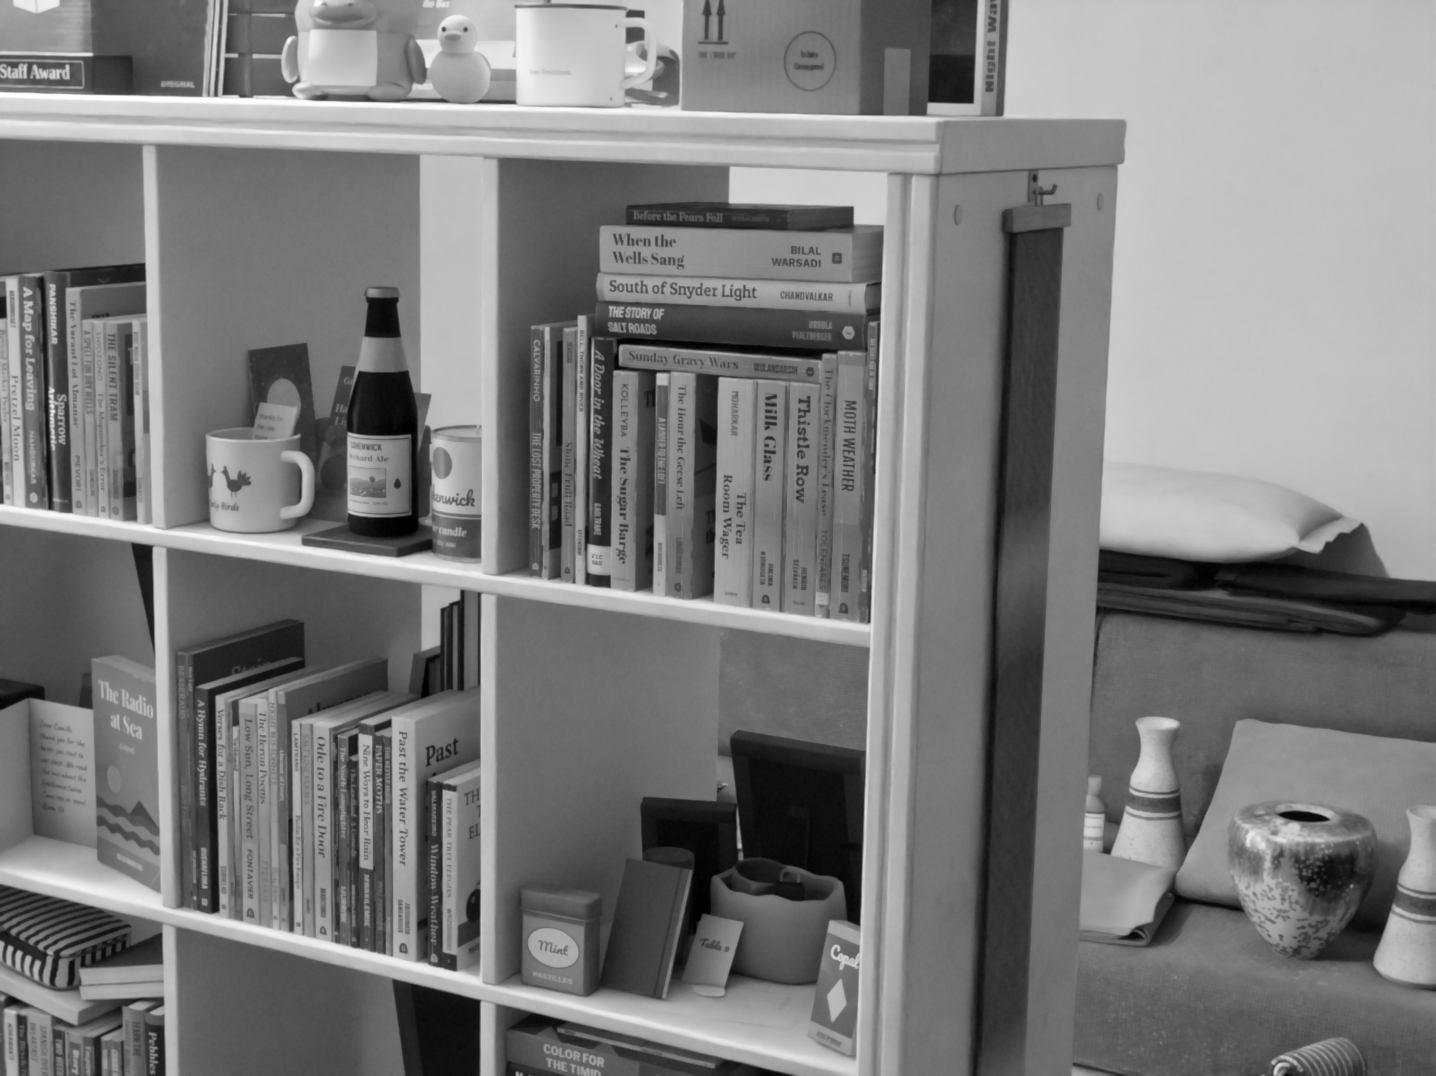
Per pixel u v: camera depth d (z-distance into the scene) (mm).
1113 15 4580
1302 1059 2743
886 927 1785
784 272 1760
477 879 2020
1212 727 4385
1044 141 1838
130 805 2209
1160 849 4187
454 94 1930
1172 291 4608
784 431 1775
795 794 2097
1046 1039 2084
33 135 2071
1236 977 3752
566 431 1869
